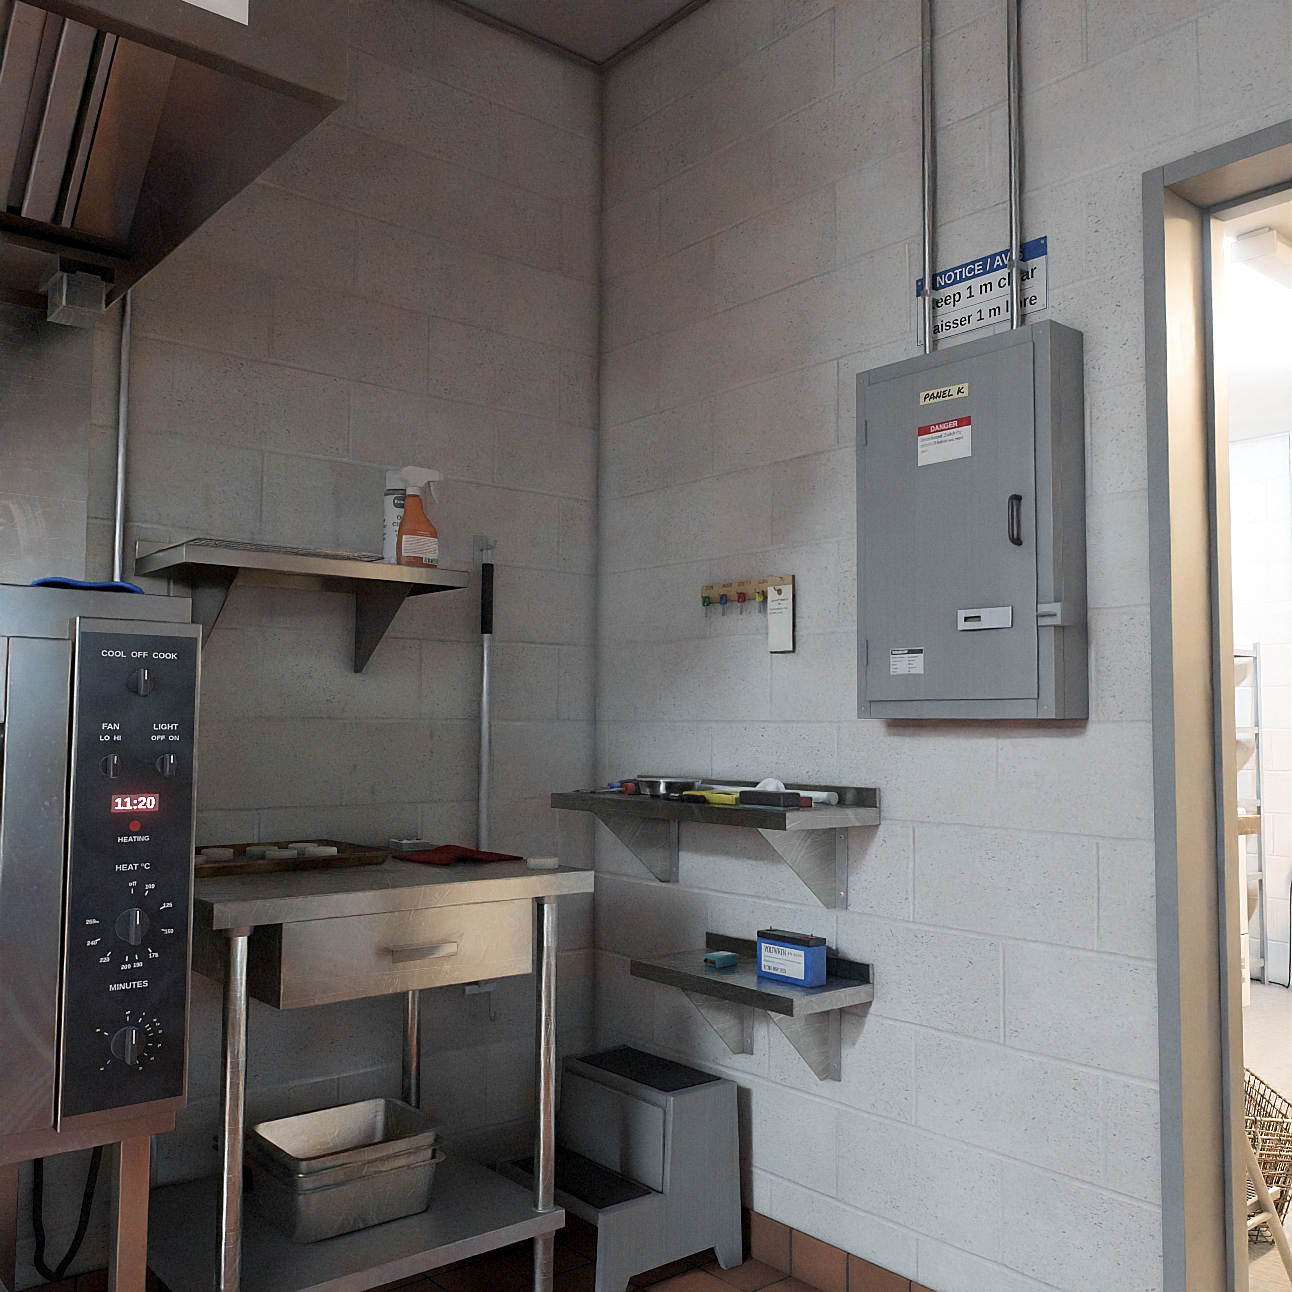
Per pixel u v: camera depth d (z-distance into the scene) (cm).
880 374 240.7
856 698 255.8
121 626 161.1
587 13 310.1
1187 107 205.8
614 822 288.2
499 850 304.0
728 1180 265.0
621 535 320.4
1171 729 201.7
